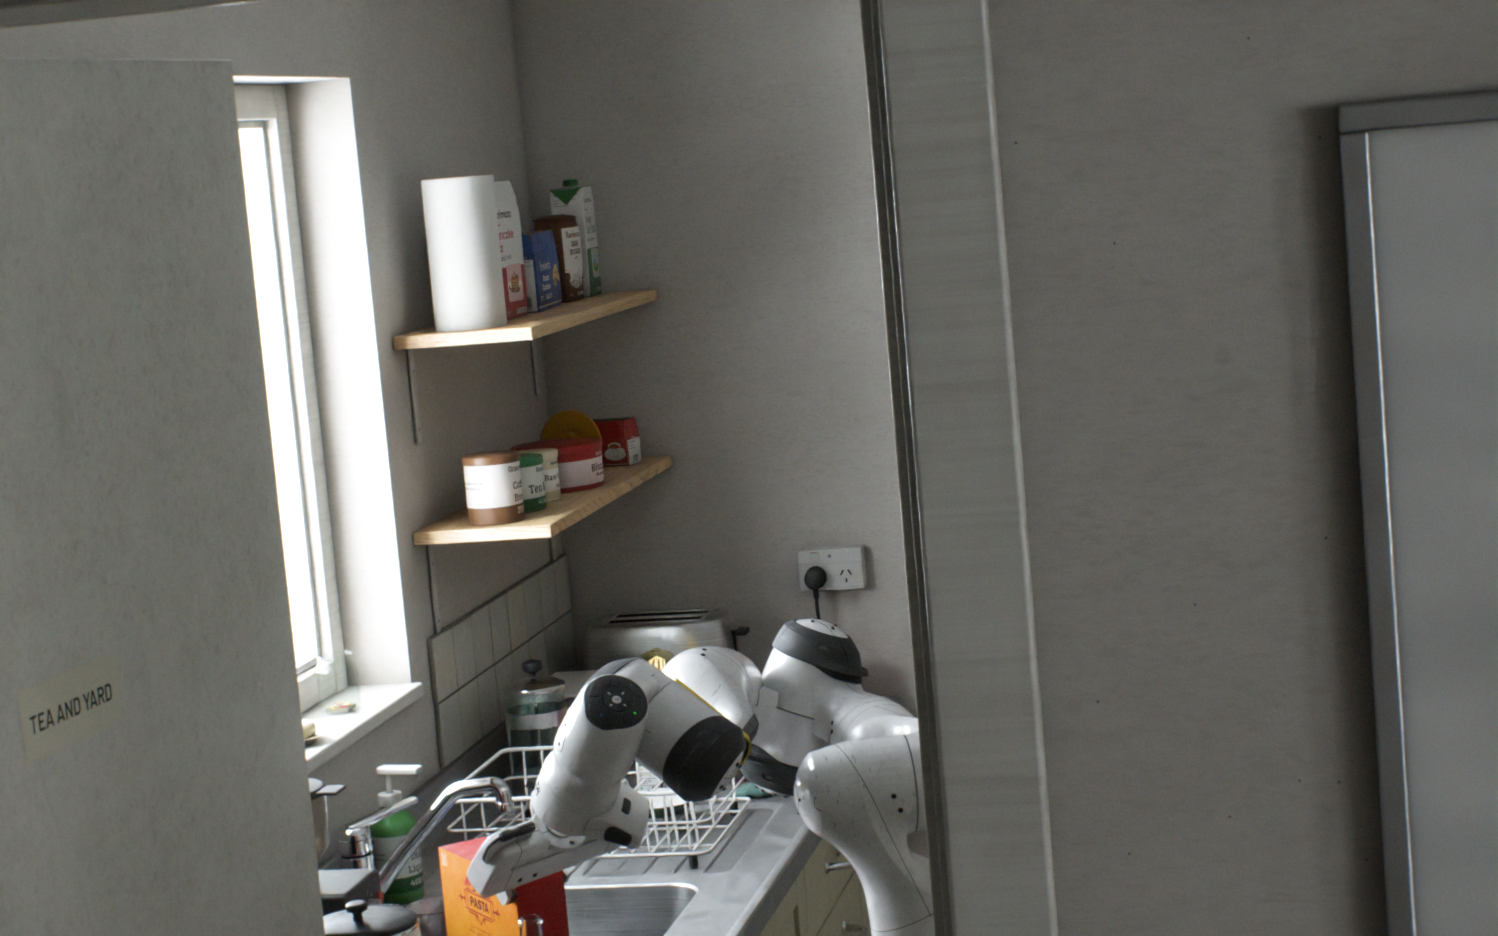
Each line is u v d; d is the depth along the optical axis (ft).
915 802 10.041
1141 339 5.033
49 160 7.484
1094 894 5.186
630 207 16.283
